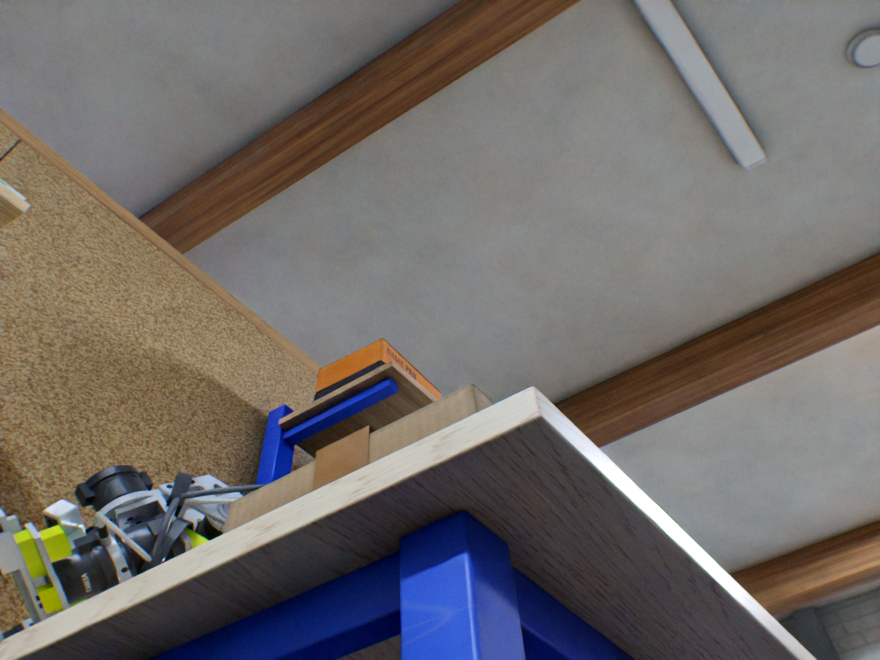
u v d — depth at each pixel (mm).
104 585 862
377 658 511
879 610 4018
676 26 2244
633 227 2720
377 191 2605
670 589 474
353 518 425
